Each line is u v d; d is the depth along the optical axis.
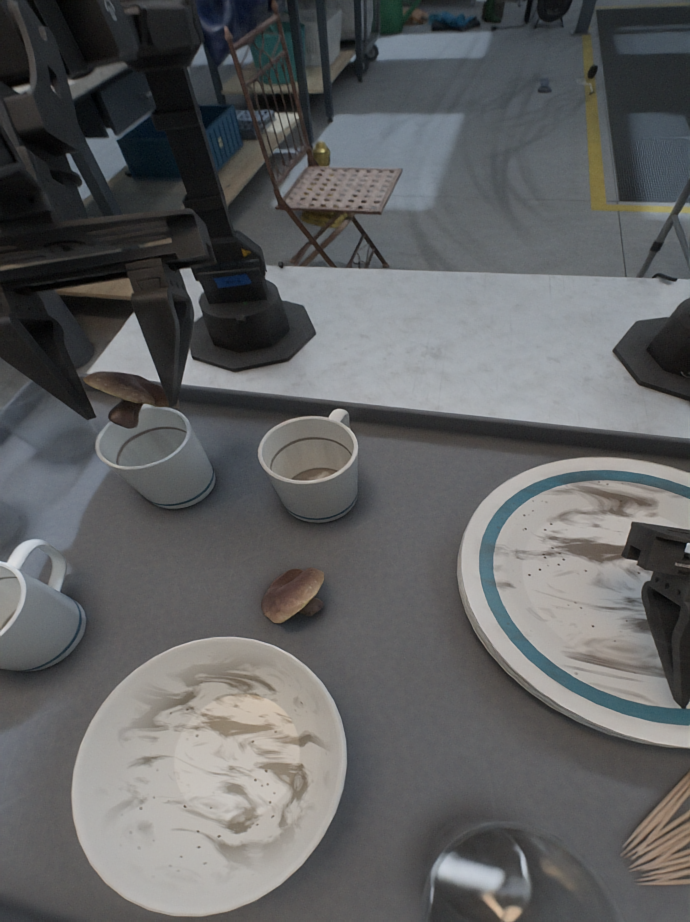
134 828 0.258
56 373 0.283
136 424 0.318
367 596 0.377
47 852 0.294
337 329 0.814
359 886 0.274
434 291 0.859
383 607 0.371
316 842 0.229
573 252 2.158
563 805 0.290
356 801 0.298
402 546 0.400
